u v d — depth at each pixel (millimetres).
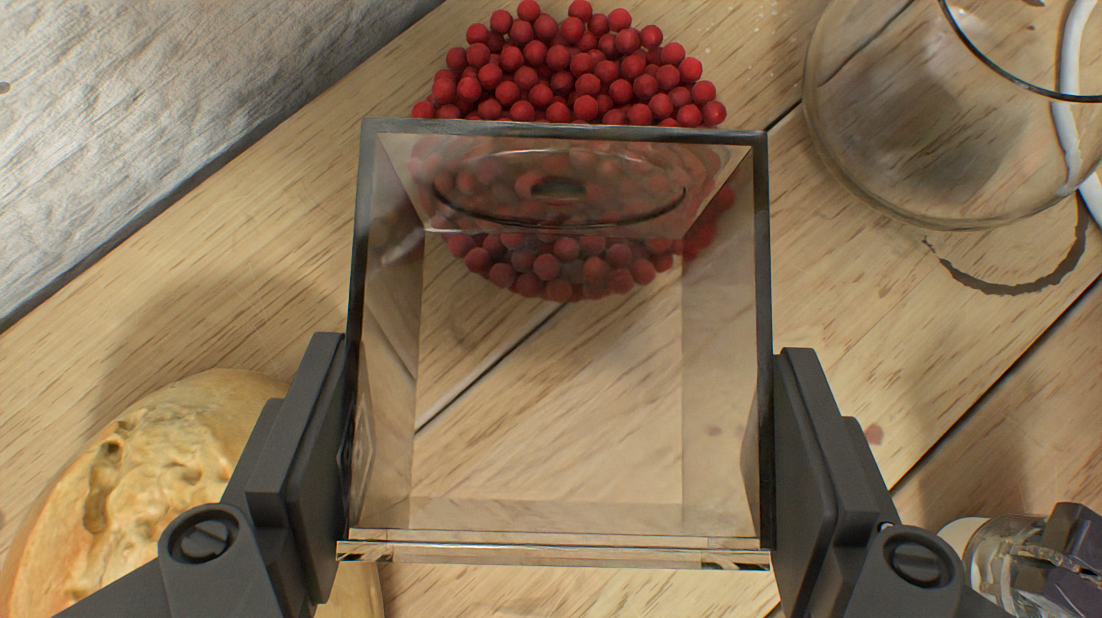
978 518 250
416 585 249
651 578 251
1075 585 188
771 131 289
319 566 126
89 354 264
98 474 189
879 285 276
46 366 262
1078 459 263
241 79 279
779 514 136
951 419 265
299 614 128
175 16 234
